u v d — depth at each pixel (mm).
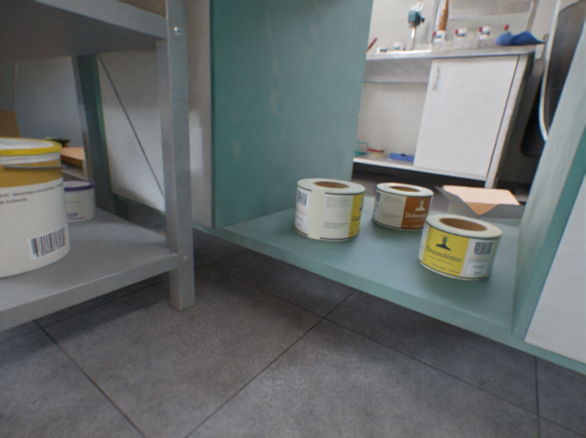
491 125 1880
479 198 1336
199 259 953
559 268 350
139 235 726
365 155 2767
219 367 549
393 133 2924
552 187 417
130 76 738
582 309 347
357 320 714
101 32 514
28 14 446
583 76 448
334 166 1047
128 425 435
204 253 997
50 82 1511
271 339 630
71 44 638
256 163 735
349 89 1005
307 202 665
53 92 1529
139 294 747
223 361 563
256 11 626
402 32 2693
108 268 566
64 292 491
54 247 565
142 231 752
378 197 809
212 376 529
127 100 767
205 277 850
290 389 515
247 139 692
